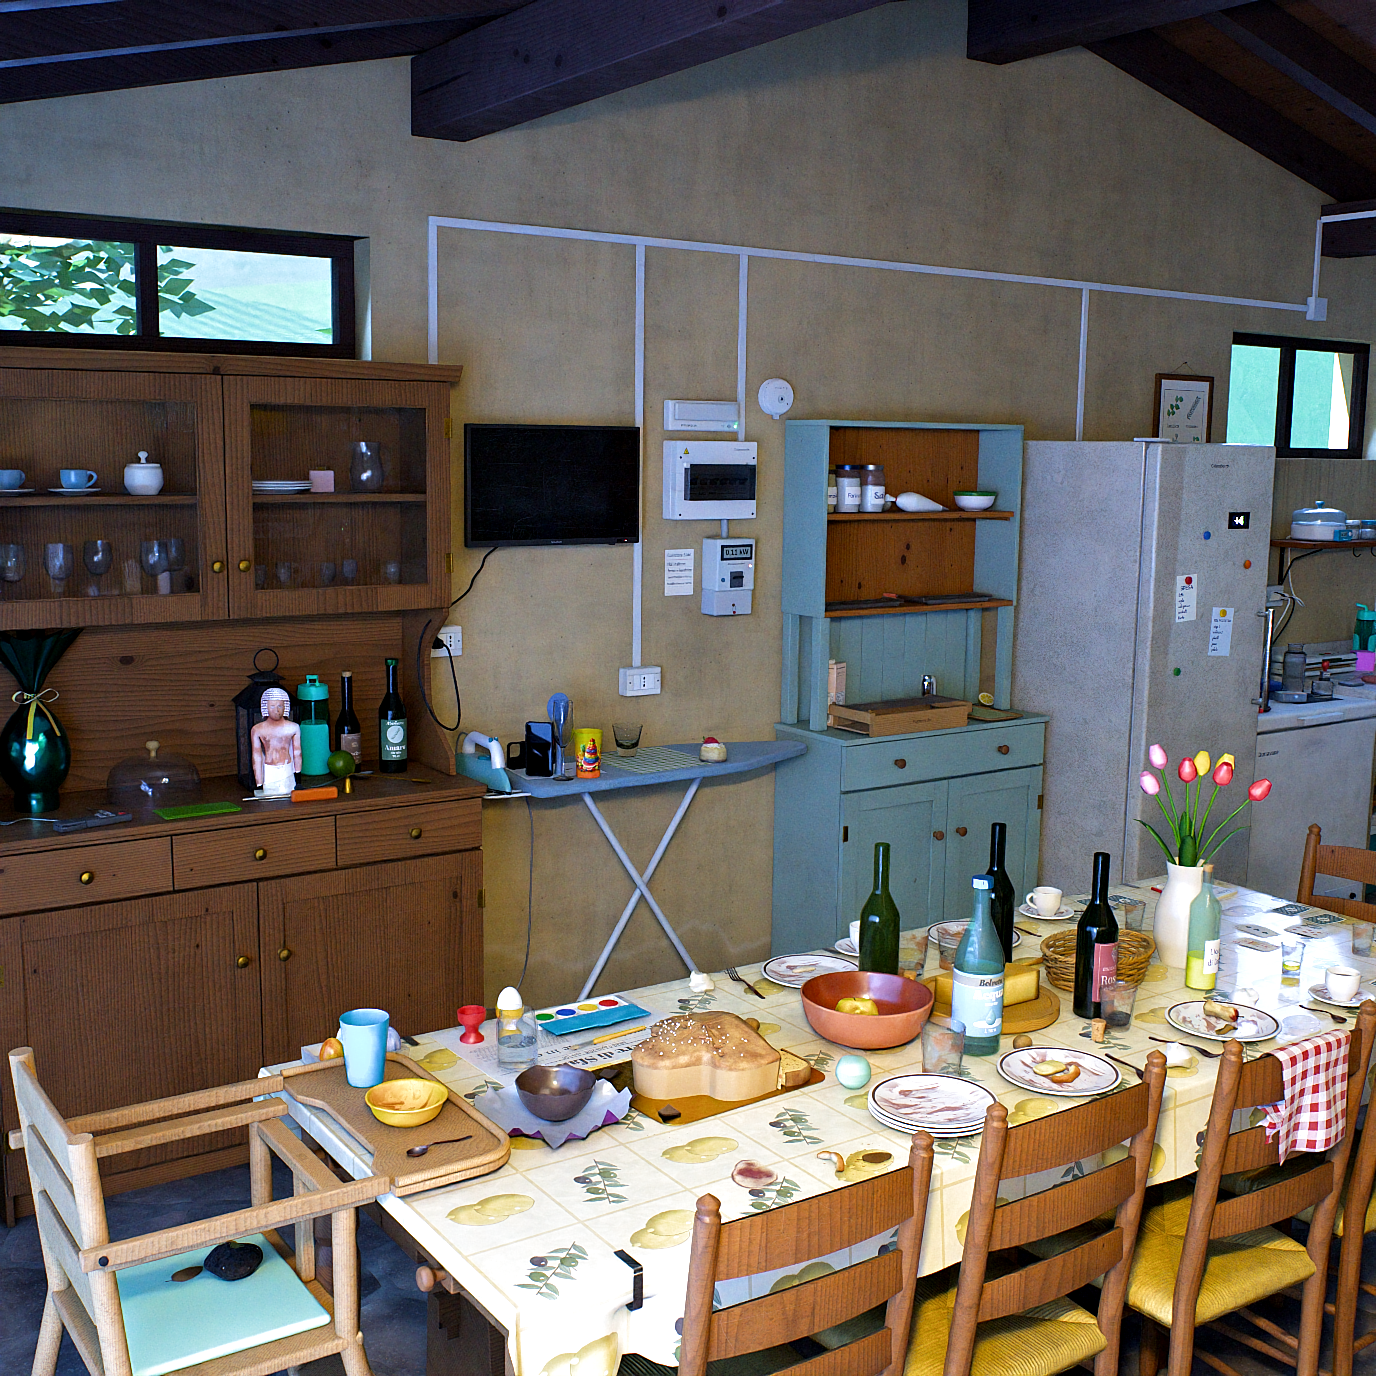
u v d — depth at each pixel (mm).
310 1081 2444
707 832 5052
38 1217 2214
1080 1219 2232
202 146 3890
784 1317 1922
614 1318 1959
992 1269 2557
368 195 4146
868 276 5120
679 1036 2510
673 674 4897
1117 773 5200
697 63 3353
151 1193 3735
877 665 5341
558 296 4499
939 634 5483
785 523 5041
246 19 3324
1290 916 3485
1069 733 5360
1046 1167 2157
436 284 4273
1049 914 3443
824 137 4949
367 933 3947
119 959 3604
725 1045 2485
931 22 5128
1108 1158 2487
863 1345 2030
